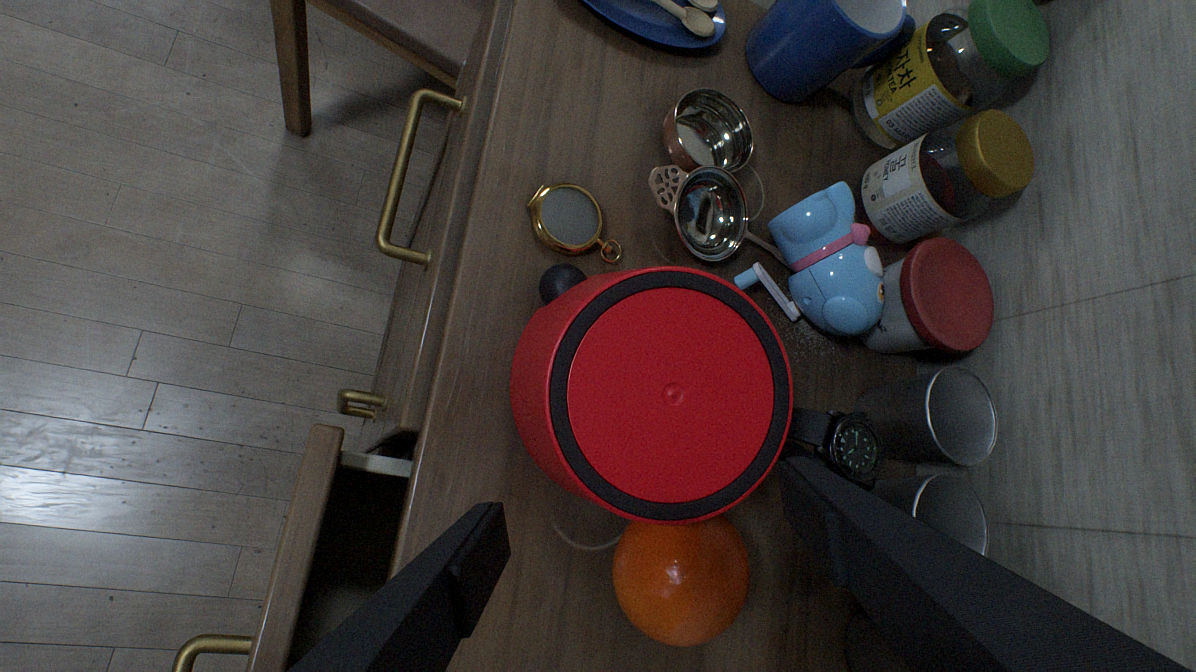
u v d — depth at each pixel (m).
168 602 0.928
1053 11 0.487
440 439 0.354
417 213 0.908
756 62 0.497
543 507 0.370
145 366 0.976
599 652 0.365
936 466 0.490
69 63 1.019
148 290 0.998
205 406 0.997
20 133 0.974
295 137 1.136
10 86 0.981
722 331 0.294
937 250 0.451
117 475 0.935
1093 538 0.380
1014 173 0.431
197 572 0.949
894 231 0.497
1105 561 0.371
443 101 0.475
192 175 1.057
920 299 0.431
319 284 1.101
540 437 0.302
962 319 0.446
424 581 0.089
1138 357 0.380
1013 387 0.447
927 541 0.076
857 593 0.089
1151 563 0.351
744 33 0.515
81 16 1.040
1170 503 0.349
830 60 0.461
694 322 0.292
